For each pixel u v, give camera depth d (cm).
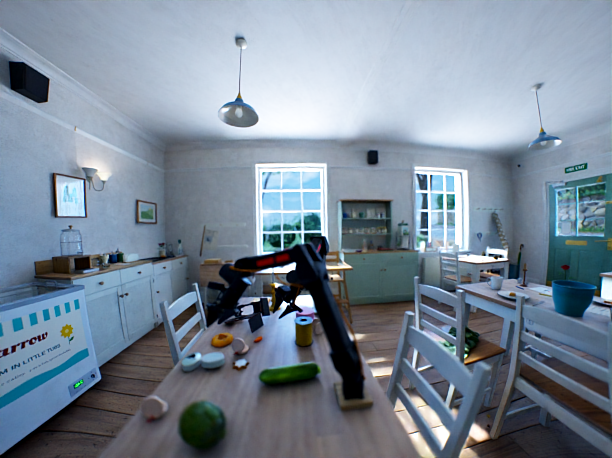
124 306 176.3
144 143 259.9
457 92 183.3
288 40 134.8
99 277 150.0
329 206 326.6
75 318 109.1
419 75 166.3
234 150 317.0
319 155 325.3
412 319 69.7
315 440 37.2
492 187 346.9
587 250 221.1
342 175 328.7
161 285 245.9
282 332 87.7
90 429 85.1
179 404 45.5
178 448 33.2
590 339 47.7
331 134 296.6
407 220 338.1
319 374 59.6
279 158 321.7
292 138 308.8
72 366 100.7
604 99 157.7
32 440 77.1
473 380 38.2
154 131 257.5
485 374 36.1
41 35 100.9
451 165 339.7
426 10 100.3
